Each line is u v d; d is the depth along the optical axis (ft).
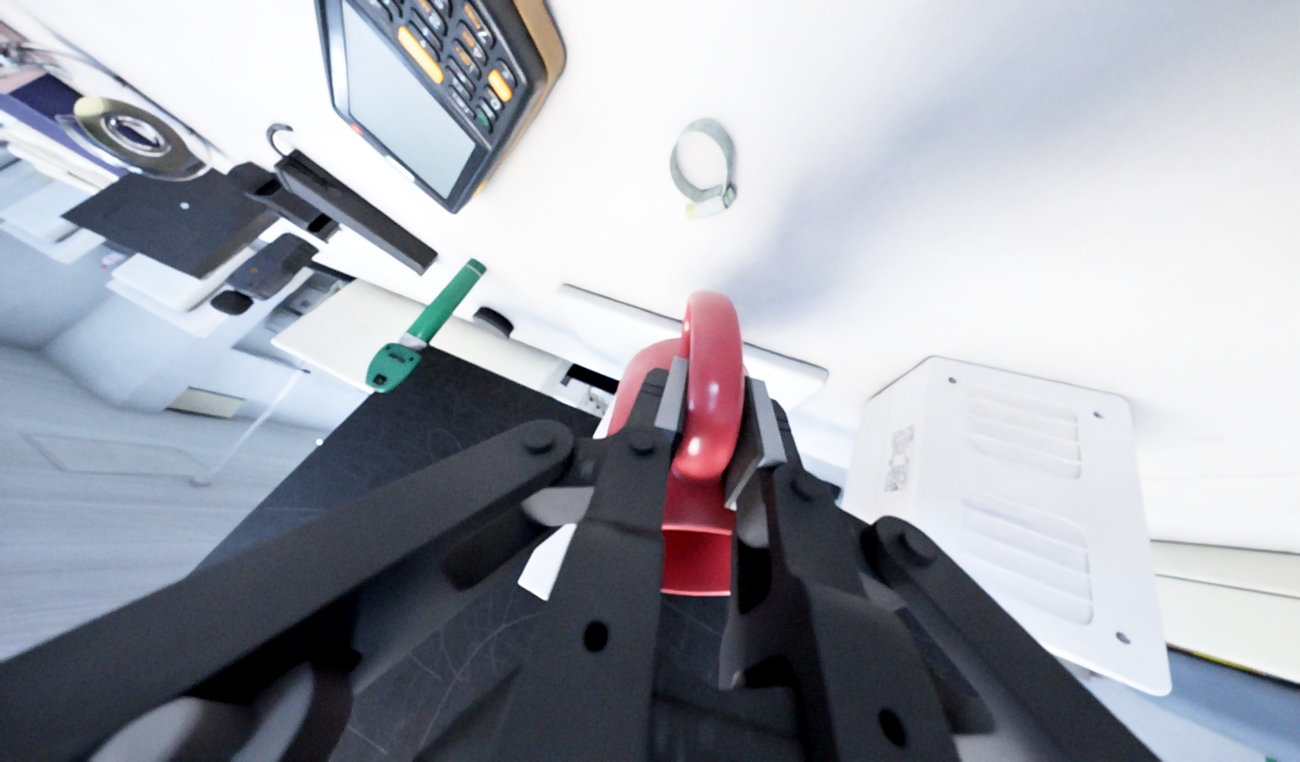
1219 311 0.322
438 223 0.876
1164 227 0.284
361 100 0.459
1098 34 0.214
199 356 9.247
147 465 6.629
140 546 4.787
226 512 6.343
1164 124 0.235
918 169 0.321
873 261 0.432
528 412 0.953
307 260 1.719
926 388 0.518
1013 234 0.337
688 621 0.687
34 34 0.870
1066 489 0.421
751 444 0.212
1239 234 0.269
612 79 0.364
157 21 0.606
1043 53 0.229
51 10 0.726
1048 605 0.377
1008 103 0.257
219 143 1.015
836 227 0.411
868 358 0.623
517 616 0.698
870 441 0.659
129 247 1.127
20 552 3.973
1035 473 0.436
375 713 0.624
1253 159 0.232
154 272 2.600
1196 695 0.652
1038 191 0.298
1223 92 0.214
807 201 0.396
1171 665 0.694
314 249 1.733
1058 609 0.374
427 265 1.048
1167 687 0.330
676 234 0.540
